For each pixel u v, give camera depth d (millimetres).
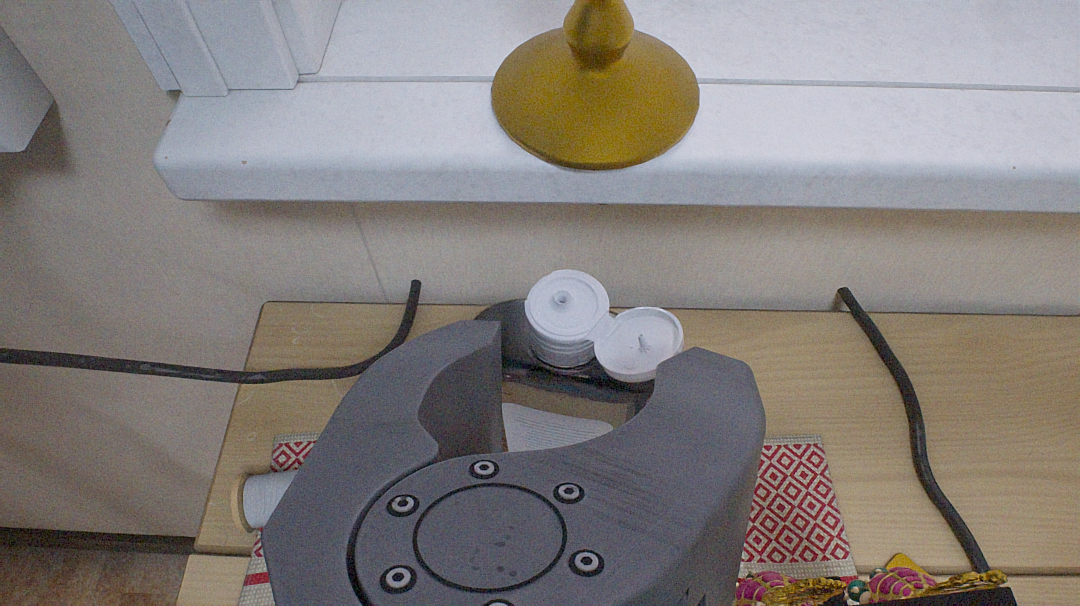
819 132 273
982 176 265
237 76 286
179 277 433
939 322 411
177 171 278
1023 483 358
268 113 285
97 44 285
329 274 425
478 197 285
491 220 376
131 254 413
